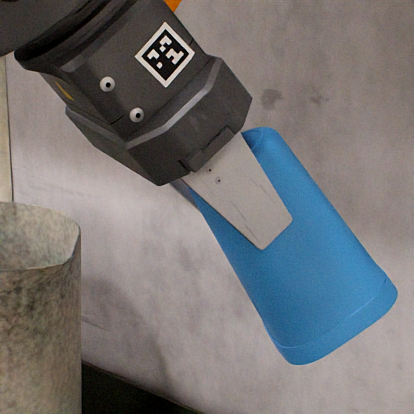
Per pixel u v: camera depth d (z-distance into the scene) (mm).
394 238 839
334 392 911
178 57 479
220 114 474
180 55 479
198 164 472
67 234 997
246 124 915
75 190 1080
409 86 803
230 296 968
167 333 1033
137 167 494
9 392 902
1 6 455
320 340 549
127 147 478
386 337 864
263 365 959
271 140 538
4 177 1150
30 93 1095
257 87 898
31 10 455
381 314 552
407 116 809
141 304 1050
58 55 479
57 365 930
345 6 825
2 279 870
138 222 1028
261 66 891
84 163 1062
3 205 1033
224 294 973
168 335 1033
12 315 885
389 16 802
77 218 1087
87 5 477
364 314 550
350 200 859
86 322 1111
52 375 927
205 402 1018
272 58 882
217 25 913
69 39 474
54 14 457
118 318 1077
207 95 470
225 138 474
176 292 1014
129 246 1044
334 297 547
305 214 538
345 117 846
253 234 522
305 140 877
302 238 539
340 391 907
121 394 1075
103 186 1051
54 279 900
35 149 1108
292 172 539
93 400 1106
